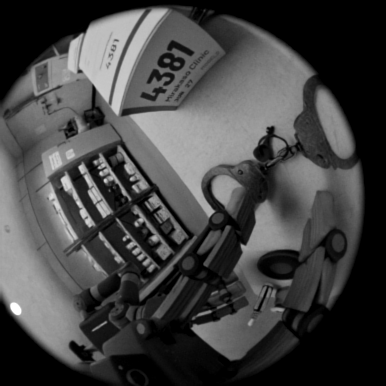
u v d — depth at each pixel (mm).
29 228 990
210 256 54
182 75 60
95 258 1311
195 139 127
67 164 1338
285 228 93
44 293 523
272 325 187
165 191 1940
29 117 638
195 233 2035
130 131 1632
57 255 1229
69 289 1114
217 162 125
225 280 138
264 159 76
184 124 123
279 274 113
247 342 187
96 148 1633
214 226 66
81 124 1644
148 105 84
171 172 1555
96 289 342
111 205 1994
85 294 306
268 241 122
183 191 1609
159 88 68
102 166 1706
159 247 1834
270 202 99
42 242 1122
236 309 113
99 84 63
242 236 74
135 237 2039
